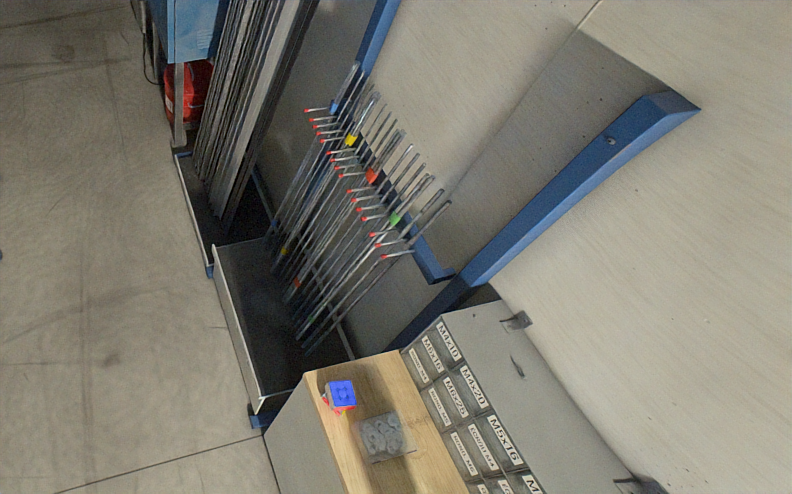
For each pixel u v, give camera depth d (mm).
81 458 2004
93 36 3438
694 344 856
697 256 817
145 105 3074
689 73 776
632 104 797
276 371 1899
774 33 711
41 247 2523
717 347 835
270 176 2624
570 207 965
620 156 836
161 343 2253
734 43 736
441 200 1339
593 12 874
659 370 910
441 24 1220
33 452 2016
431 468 1228
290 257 1962
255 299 2055
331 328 1724
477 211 1219
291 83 2140
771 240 754
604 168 860
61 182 2746
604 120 888
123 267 2459
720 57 748
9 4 3629
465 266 1226
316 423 1333
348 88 1598
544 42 967
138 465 1990
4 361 2213
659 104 772
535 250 1077
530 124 1029
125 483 1956
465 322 1155
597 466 1011
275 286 2087
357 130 1452
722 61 747
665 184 827
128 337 2268
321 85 1877
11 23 3510
